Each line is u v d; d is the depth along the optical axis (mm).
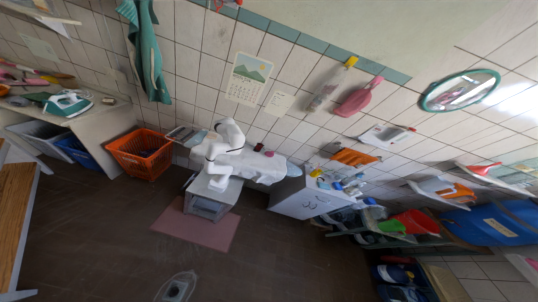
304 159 1366
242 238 1479
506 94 732
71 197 1311
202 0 695
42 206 1207
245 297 1158
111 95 1228
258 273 1300
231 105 1090
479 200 1313
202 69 936
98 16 830
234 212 1661
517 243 1080
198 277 1164
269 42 764
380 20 632
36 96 957
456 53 661
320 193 1231
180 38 831
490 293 1195
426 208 1486
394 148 1088
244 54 826
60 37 963
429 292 1469
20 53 1116
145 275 1086
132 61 906
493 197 1254
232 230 1504
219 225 1503
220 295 1124
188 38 824
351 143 1130
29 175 1134
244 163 1090
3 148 974
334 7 630
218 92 1034
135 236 1239
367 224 1397
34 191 1113
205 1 696
